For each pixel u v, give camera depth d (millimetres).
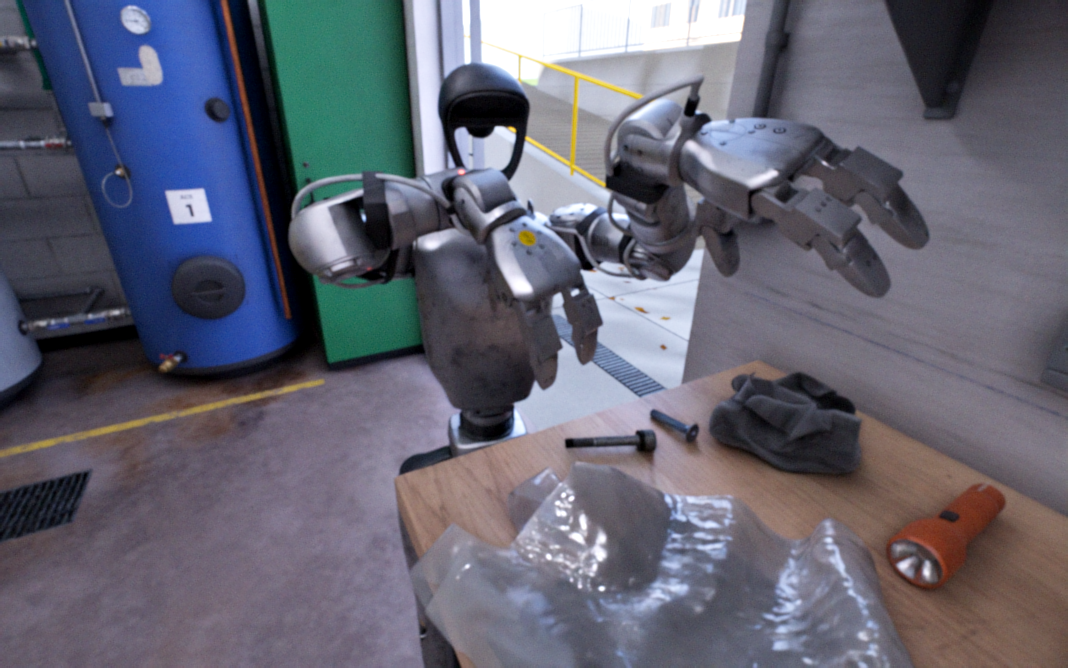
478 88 572
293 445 1977
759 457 583
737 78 747
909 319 602
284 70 1909
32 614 1326
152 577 1432
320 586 1412
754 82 724
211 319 2129
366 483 1789
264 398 2278
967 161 526
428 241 655
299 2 1853
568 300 489
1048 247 483
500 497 519
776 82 694
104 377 2424
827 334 697
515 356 738
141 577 1431
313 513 1658
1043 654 379
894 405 636
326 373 2490
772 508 511
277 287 2374
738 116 757
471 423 811
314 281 2262
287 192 2923
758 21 701
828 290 684
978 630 395
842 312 673
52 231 2490
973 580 437
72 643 1257
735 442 579
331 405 2235
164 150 1899
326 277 473
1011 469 541
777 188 326
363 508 1681
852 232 320
